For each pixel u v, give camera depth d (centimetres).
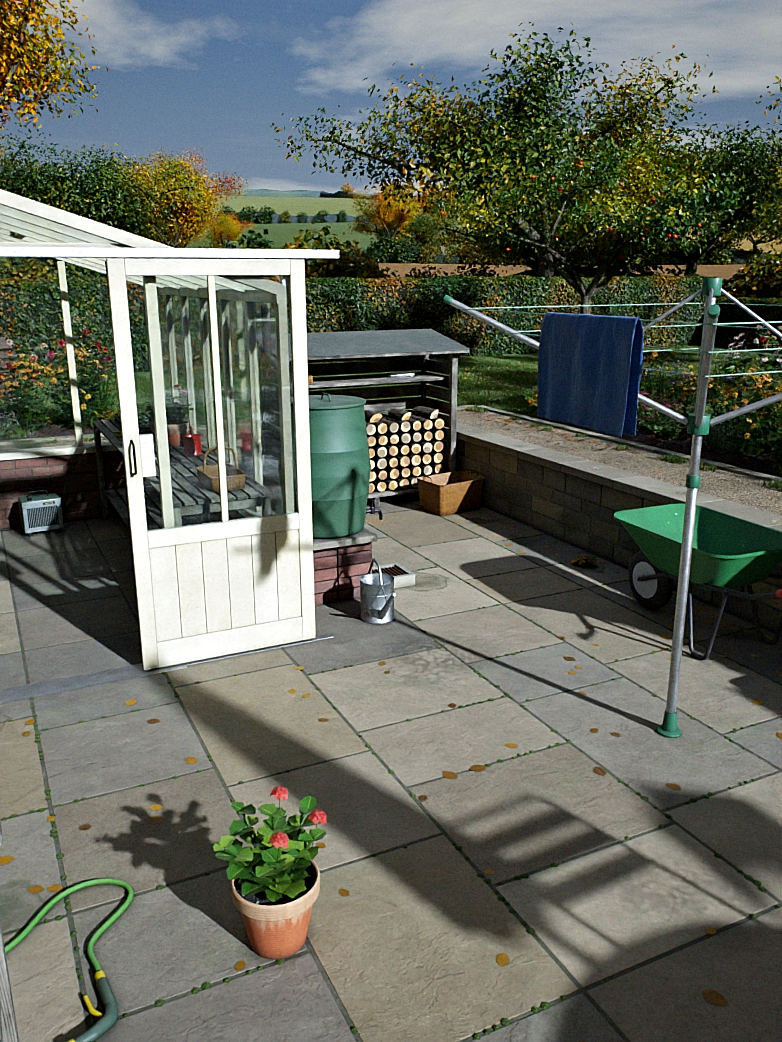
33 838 292.5
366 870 276.1
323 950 243.4
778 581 453.4
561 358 282.7
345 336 702.7
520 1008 223.9
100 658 430.5
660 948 243.7
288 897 238.2
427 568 561.4
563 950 243.1
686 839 290.7
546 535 631.2
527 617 479.7
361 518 496.5
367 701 385.9
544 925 252.5
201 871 275.9
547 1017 221.1
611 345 260.8
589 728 362.1
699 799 313.0
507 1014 222.1
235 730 361.6
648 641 447.7
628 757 340.2
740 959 239.6
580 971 235.7
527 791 318.0
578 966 237.4
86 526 659.0
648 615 481.6
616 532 566.1
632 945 244.8
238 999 226.9
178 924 253.4
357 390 732.2
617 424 262.6
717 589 412.0
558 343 283.1
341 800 313.0
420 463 735.4
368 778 326.6
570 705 381.5
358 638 452.9
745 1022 219.4
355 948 244.1
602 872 274.8
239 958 240.7
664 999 226.5
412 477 725.8
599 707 379.6
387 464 713.9
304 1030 217.5
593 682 403.0
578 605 496.9
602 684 401.0
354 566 503.0
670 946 244.4
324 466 471.5
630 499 549.1
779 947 243.8
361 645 444.3
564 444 918.6
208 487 442.4
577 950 243.1
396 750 346.0
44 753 344.6
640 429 963.1
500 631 461.3
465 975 234.5
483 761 337.9
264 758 340.5
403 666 420.3
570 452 877.0
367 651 437.1
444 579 540.4
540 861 280.0
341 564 498.9
